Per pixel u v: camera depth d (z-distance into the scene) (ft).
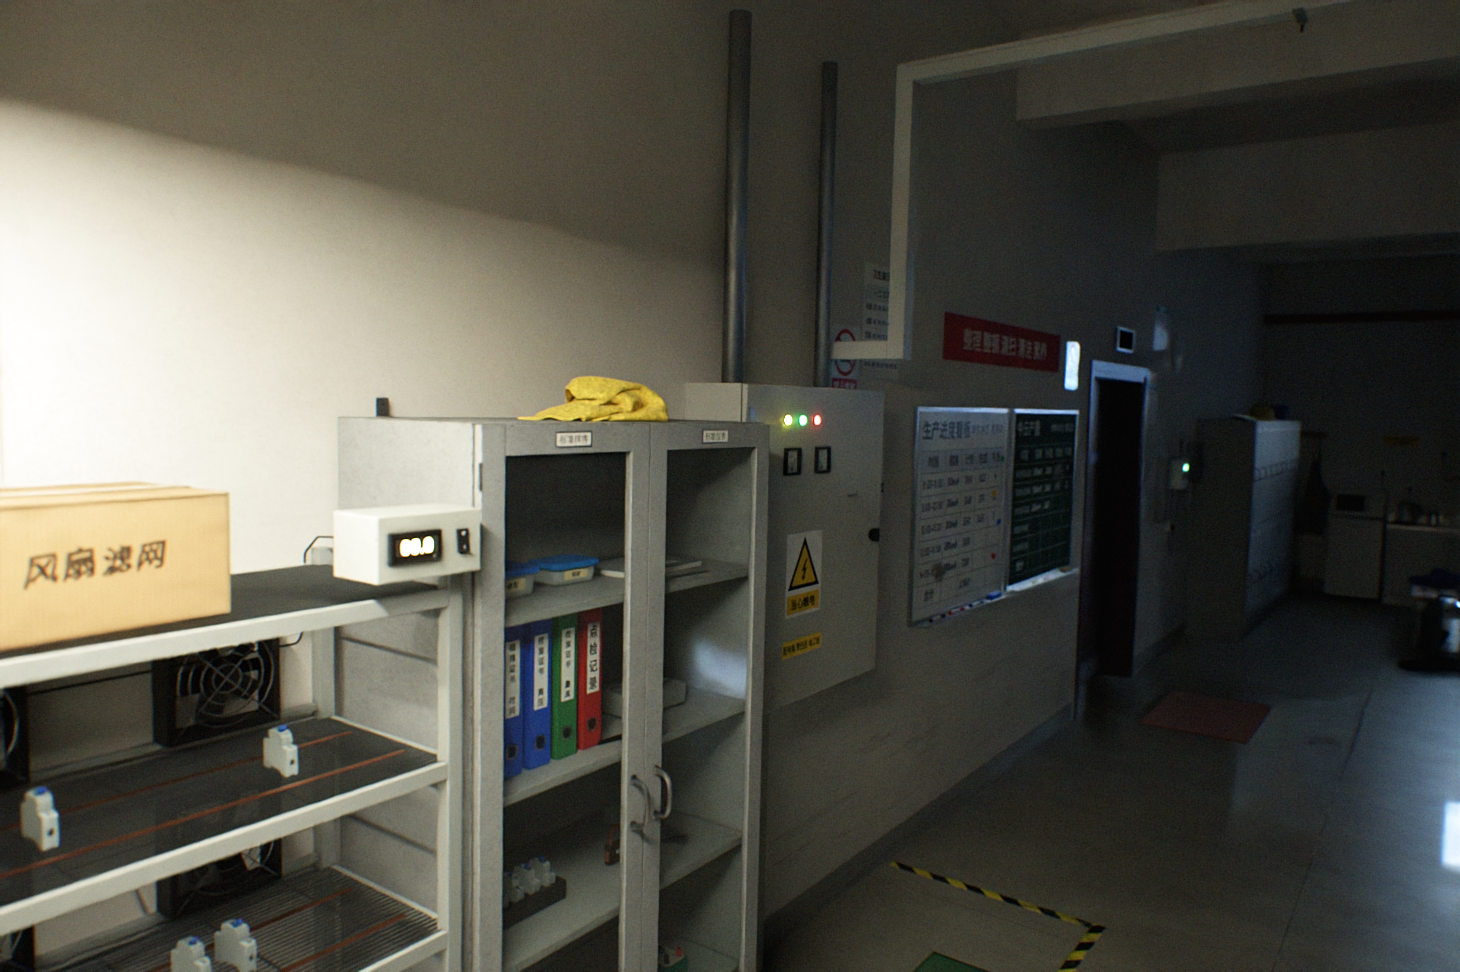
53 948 5.408
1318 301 35.282
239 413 6.045
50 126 5.158
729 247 9.545
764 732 10.616
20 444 5.139
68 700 5.392
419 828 6.230
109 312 5.435
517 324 7.757
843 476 10.533
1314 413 35.512
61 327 5.255
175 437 5.754
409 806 6.278
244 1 5.916
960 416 14.528
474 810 5.934
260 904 6.034
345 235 6.536
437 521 5.353
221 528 4.831
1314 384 35.471
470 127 7.284
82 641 4.297
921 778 14.334
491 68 7.403
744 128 9.470
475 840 5.941
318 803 5.092
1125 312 21.212
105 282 5.410
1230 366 30.827
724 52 9.628
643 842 7.156
